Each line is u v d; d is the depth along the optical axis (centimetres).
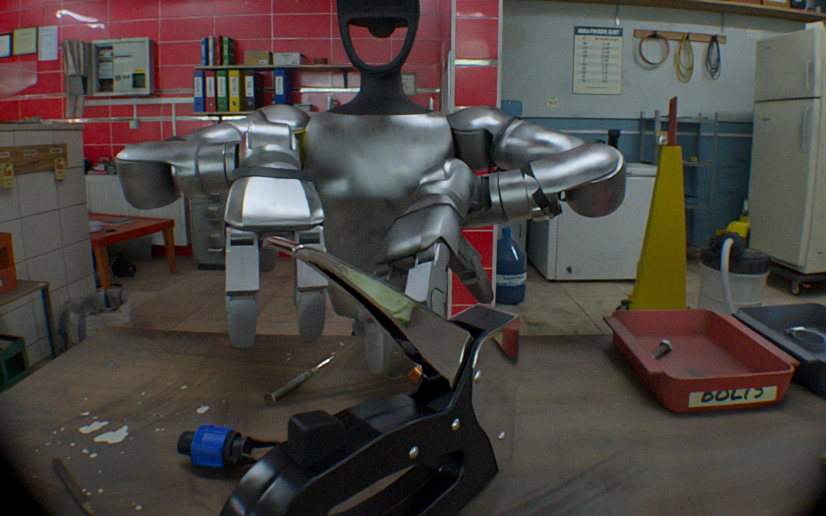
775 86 297.0
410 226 41.1
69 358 42.2
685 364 43.0
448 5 244.6
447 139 58.5
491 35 217.6
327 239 58.9
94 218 329.2
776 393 34.6
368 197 56.5
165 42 359.1
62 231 209.7
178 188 47.9
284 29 359.9
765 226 308.8
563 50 365.4
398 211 57.2
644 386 40.1
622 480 28.4
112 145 368.6
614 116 372.5
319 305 37.9
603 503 26.4
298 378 40.7
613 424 34.7
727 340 44.6
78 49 334.2
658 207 226.9
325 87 366.0
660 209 226.5
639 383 40.7
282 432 33.7
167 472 28.2
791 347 38.4
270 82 364.8
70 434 30.6
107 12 354.7
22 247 182.6
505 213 48.8
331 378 42.0
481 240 229.8
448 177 46.2
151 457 29.5
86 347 45.0
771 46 298.8
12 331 173.0
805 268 275.3
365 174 56.4
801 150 274.0
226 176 47.8
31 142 188.5
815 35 256.9
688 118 352.6
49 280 199.3
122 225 306.7
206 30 358.6
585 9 361.6
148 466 28.5
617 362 44.9
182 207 361.6
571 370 43.6
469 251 45.9
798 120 276.1
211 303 275.5
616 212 313.5
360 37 361.7
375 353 37.0
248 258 36.0
